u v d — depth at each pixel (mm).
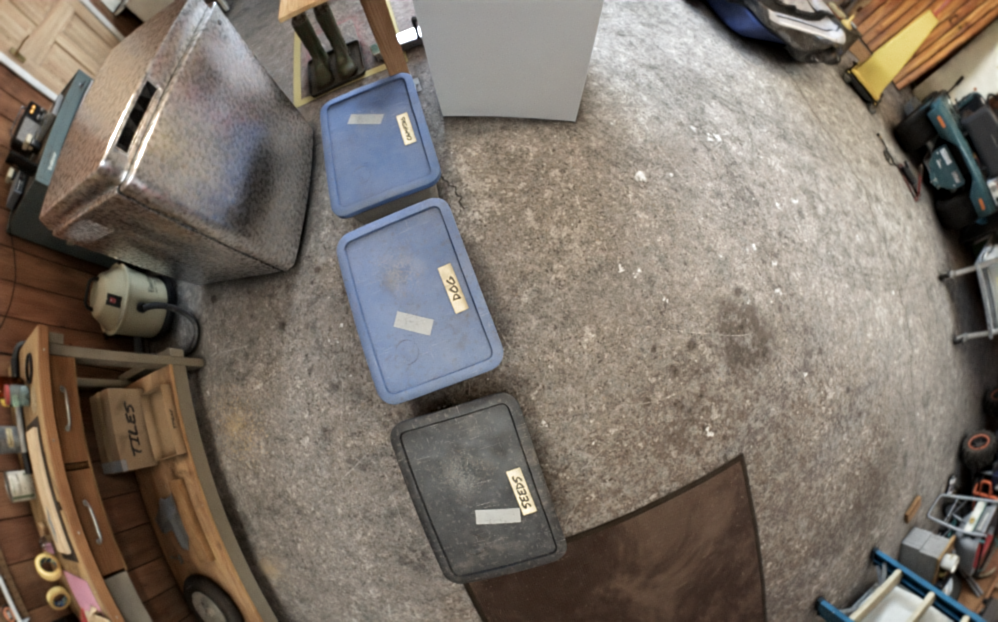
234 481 1209
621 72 1513
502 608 1108
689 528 1147
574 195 1394
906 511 1032
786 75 1543
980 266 888
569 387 1268
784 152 1434
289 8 670
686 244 1351
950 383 1155
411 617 1104
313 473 1222
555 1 837
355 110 1188
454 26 961
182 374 1136
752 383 1247
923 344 1223
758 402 1232
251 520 1177
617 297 1320
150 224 693
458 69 1175
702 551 1123
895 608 630
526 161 1424
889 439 1145
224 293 1359
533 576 1134
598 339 1295
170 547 917
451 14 908
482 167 1423
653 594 1096
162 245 841
